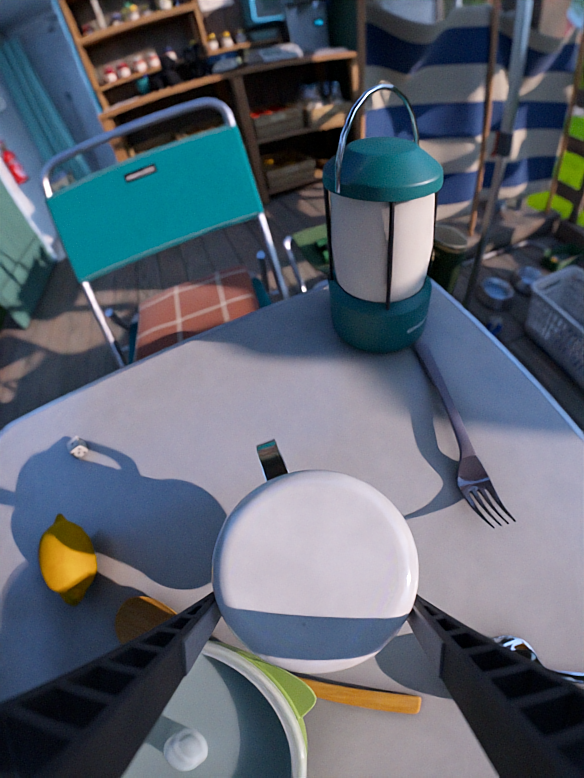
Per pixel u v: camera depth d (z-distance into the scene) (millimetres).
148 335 657
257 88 1934
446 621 89
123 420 319
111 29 1188
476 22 692
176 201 653
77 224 617
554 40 674
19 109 2166
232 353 351
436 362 305
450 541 211
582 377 949
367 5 587
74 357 1477
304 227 1836
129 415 322
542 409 257
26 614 206
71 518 260
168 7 1229
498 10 638
